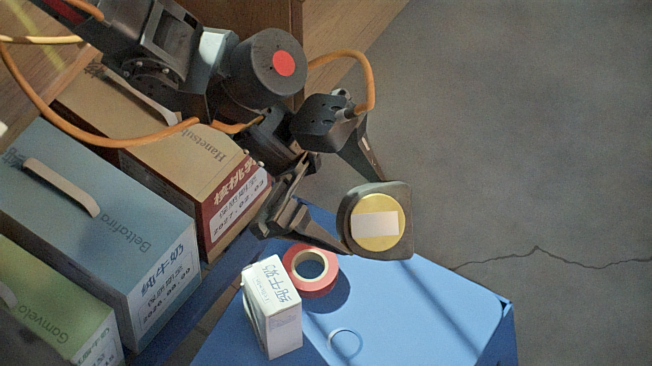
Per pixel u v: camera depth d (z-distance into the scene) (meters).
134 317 2.486
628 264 2.750
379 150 2.847
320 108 1.724
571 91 2.897
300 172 1.765
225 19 2.676
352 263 2.168
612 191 2.810
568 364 2.672
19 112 1.985
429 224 2.784
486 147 2.849
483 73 2.914
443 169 2.830
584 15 2.966
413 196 2.807
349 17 2.681
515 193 2.809
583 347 2.685
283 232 1.756
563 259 2.754
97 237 2.468
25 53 2.022
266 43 1.701
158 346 2.578
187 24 1.726
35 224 2.478
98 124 2.554
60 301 2.423
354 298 2.146
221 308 2.718
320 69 2.694
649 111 2.878
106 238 2.467
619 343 2.688
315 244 1.807
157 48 1.696
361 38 2.766
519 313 2.712
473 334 2.124
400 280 2.157
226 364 2.107
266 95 1.699
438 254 2.759
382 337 2.122
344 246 1.811
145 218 2.481
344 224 1.801
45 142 2.539
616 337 2.692
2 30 2.037
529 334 2.695
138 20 1.695
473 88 2.901
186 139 2.542
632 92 2.896
